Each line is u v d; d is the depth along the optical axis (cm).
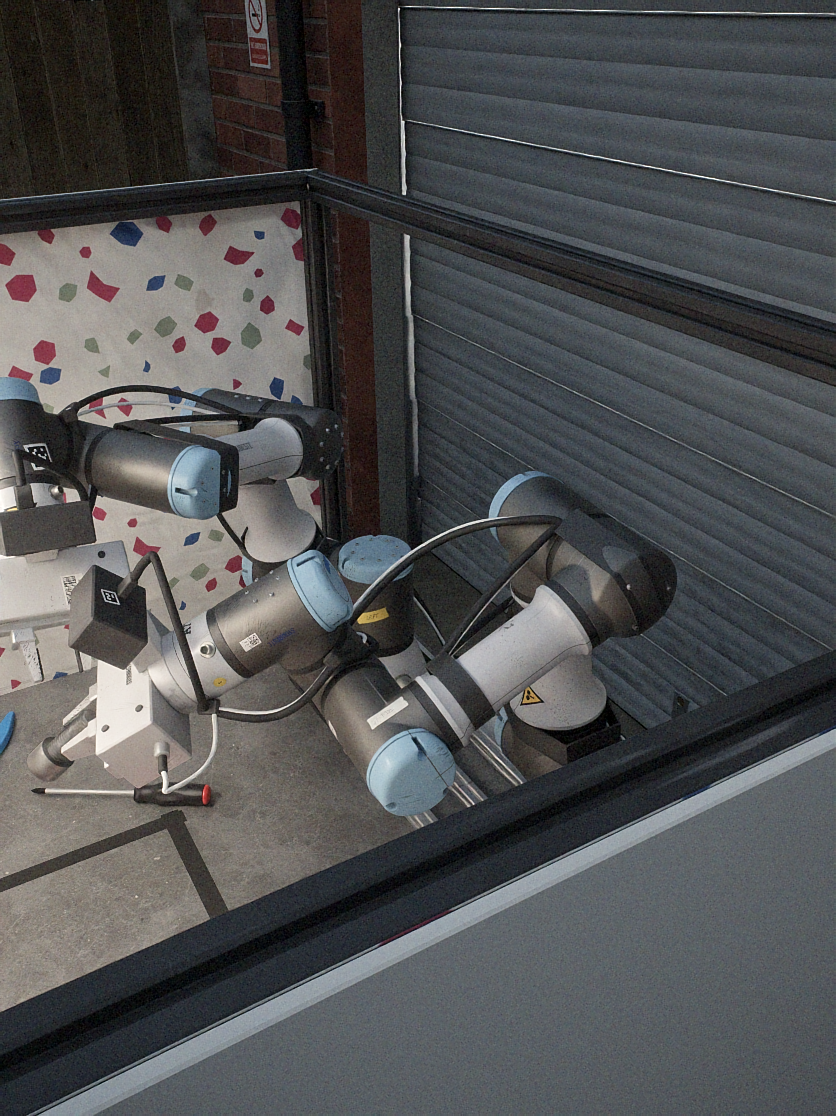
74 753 80.0
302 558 77.2
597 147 213.3
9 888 107.8
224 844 112.7
